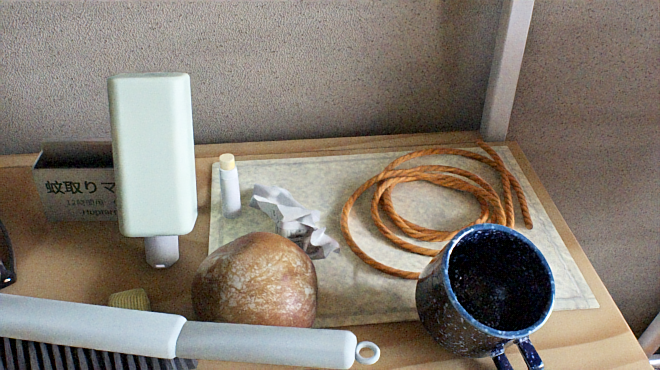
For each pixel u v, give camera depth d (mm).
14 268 562
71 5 645
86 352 464
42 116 713
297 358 430
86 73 689
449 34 712
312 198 655
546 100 779
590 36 735
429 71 736
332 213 638
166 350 440
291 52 702
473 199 659
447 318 465
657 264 980
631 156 847
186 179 542
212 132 750
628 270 980
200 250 597
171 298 551
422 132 785
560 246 606
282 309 486
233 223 624
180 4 657
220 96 724
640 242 946
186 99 539
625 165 855
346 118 760
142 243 604
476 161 711
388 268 570
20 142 729
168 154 531
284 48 698
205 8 662
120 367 460
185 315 537
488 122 736
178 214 544
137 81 516
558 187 864
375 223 620
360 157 713
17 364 479
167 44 681
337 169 695
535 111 787
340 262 584
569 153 832
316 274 572
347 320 532
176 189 539
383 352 511
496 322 522
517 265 507
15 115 708
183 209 545
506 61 690
